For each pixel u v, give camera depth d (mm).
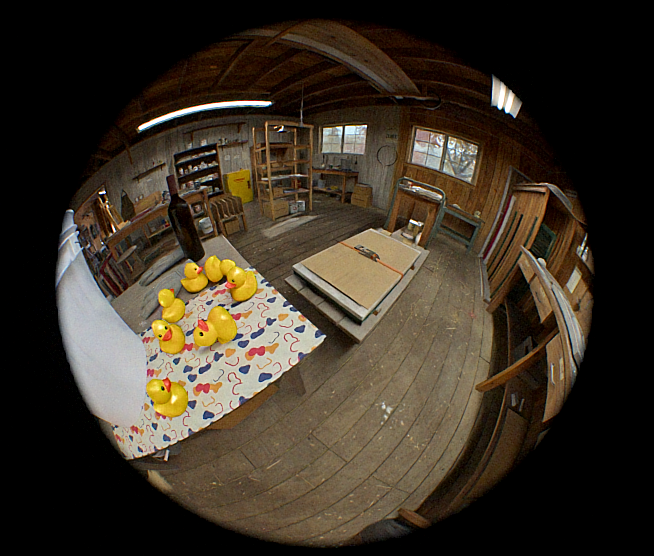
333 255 1048
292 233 2238
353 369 914
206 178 2697
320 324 1161
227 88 941
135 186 1382
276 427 621
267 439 558
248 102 1300
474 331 1071
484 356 866
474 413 543
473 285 1568
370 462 467
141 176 1385
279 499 249
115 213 702
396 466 420
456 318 1196
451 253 2135
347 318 817
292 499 262
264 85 1222
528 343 450
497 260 1477
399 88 824
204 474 243
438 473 288
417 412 668
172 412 111
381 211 3330
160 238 2394
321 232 2282
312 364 933
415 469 371
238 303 321
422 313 1248
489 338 988
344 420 675
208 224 1782
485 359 843
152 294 283
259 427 605
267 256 1783
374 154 2834
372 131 2483
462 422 527
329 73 1012
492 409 499
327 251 1082
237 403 176
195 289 316
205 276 347
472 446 345
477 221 2054
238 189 3228
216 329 214
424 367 893
